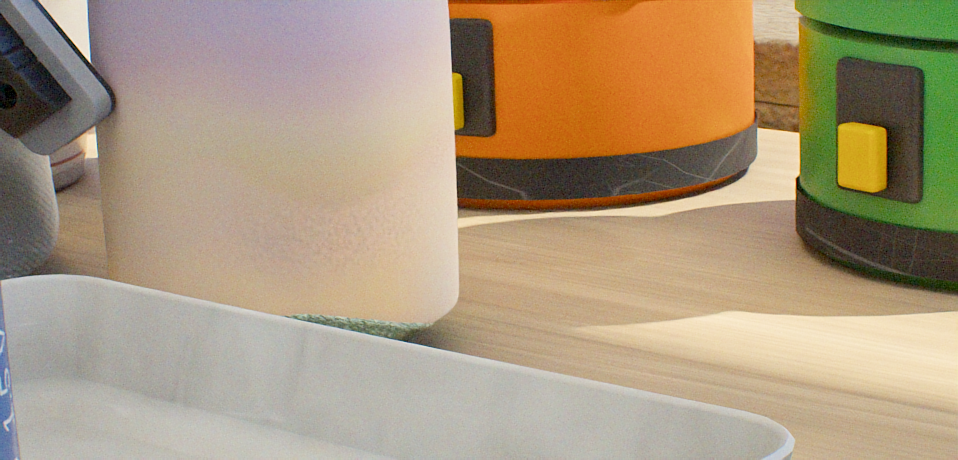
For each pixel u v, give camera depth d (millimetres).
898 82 486
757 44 695
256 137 423
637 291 504
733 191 600
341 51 423
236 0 416
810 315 481
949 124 483
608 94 575
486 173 580
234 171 425
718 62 592
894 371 440
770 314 483
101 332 419
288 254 430
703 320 480
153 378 410
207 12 418
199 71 421
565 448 353
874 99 492
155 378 410
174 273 436
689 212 578
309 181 427
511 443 359
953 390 427
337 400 382
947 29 476
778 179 613
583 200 583
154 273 439
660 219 571
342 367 381
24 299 422
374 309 439
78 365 423
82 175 644
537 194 580
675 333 471
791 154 644
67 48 430
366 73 427
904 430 405
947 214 488
